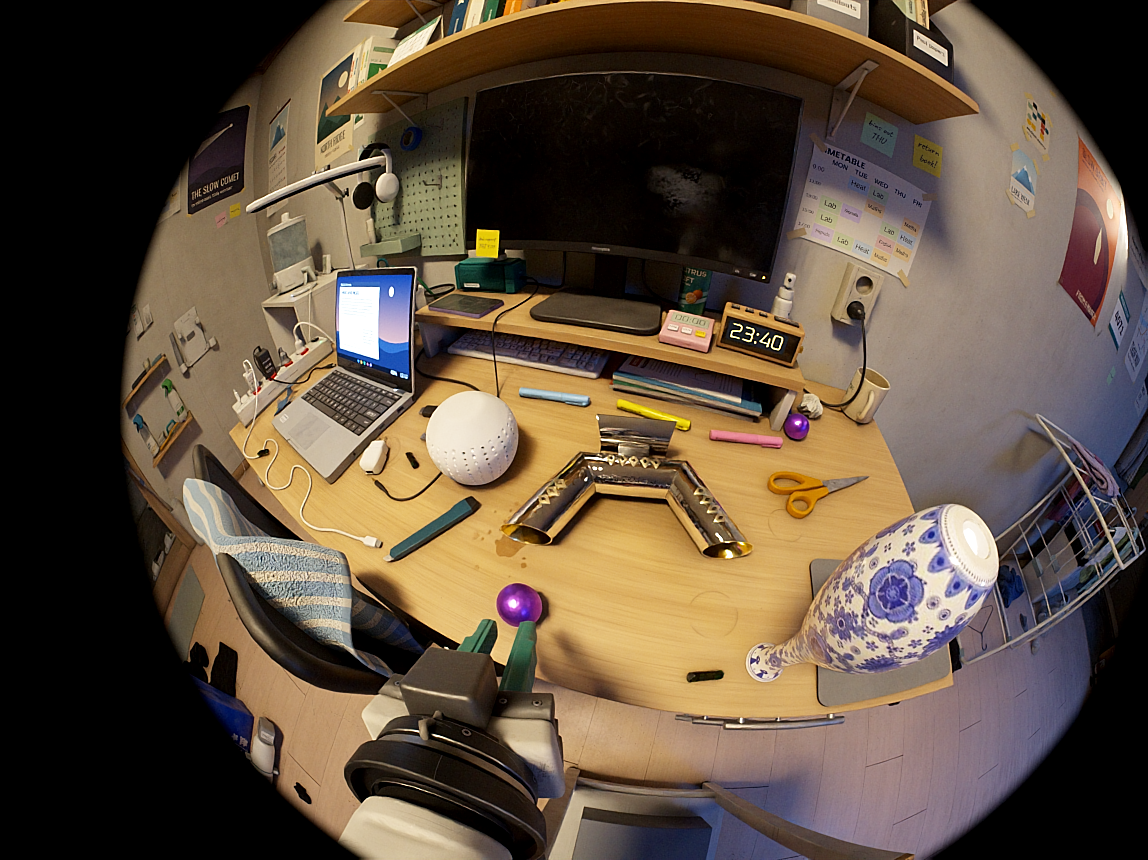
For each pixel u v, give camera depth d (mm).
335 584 150
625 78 291
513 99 314
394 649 232
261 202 145
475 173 395
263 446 304
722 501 391
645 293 642
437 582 257
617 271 539
